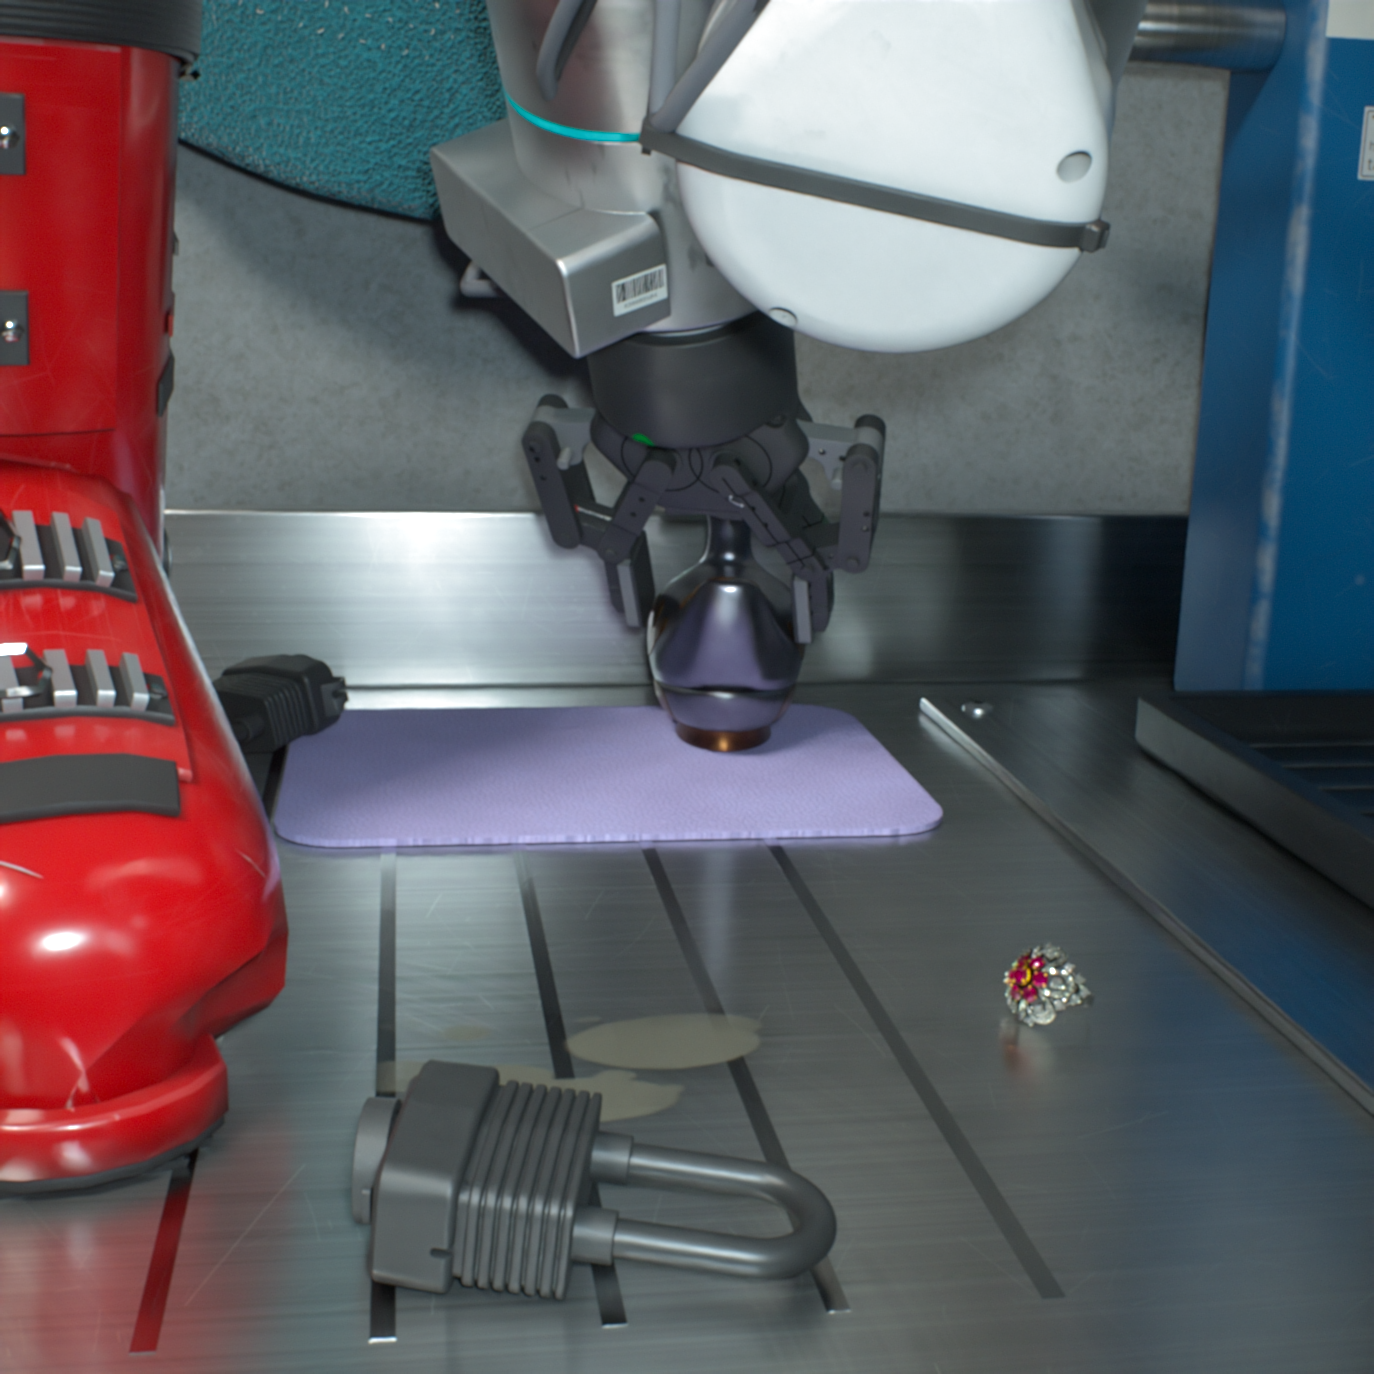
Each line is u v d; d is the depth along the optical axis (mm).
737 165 398
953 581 877
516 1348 344
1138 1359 346
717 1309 359
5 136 448
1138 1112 447
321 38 715
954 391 889
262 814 454
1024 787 700
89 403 499
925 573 874
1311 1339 353
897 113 386
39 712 423
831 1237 367
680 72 522
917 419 889
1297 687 773
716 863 620
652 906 578
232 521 819
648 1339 348
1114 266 886
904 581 873
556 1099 385
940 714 807
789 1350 346
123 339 504
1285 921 563
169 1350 340
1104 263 885
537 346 853
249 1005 442
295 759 719
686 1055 470
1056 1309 362
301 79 721
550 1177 357
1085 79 381
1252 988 511
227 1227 383
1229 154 780
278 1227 384
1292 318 734
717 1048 474
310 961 526
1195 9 722
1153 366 901
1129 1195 407
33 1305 353
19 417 488
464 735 761
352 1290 361
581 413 688
